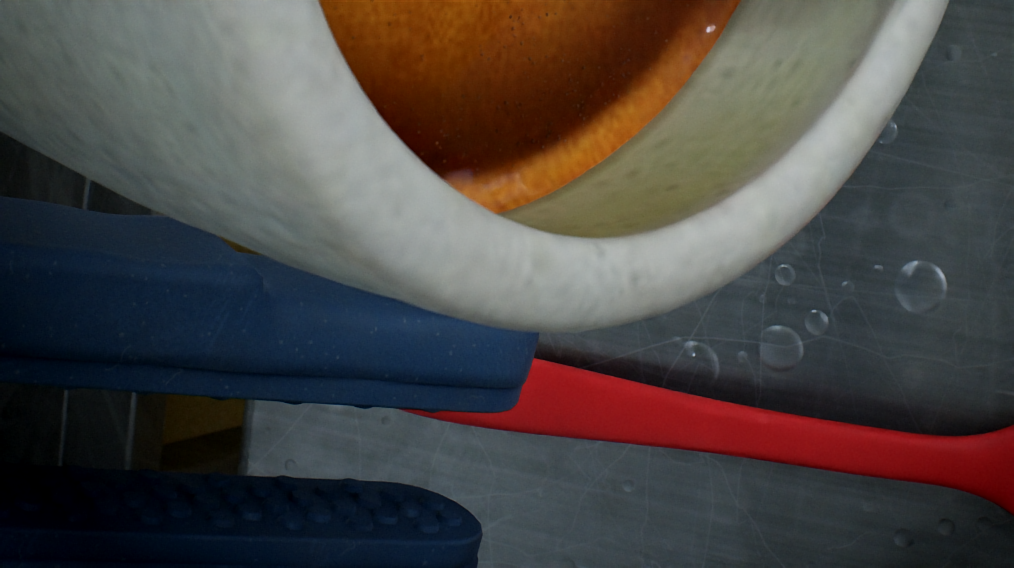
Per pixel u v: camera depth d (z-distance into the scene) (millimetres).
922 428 309
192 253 224
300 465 352
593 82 130
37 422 1112
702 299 324
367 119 99
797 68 130
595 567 330
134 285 217
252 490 243
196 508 235
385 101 119
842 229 315
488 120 125
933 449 298
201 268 221
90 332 215
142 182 112
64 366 216
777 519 318
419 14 120
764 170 122
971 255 307
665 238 116
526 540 335
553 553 333
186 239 229
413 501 254
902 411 311
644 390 319
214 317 222
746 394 321
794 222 122
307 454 351
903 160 312
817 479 316
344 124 97
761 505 319
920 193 311
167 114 101
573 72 129
